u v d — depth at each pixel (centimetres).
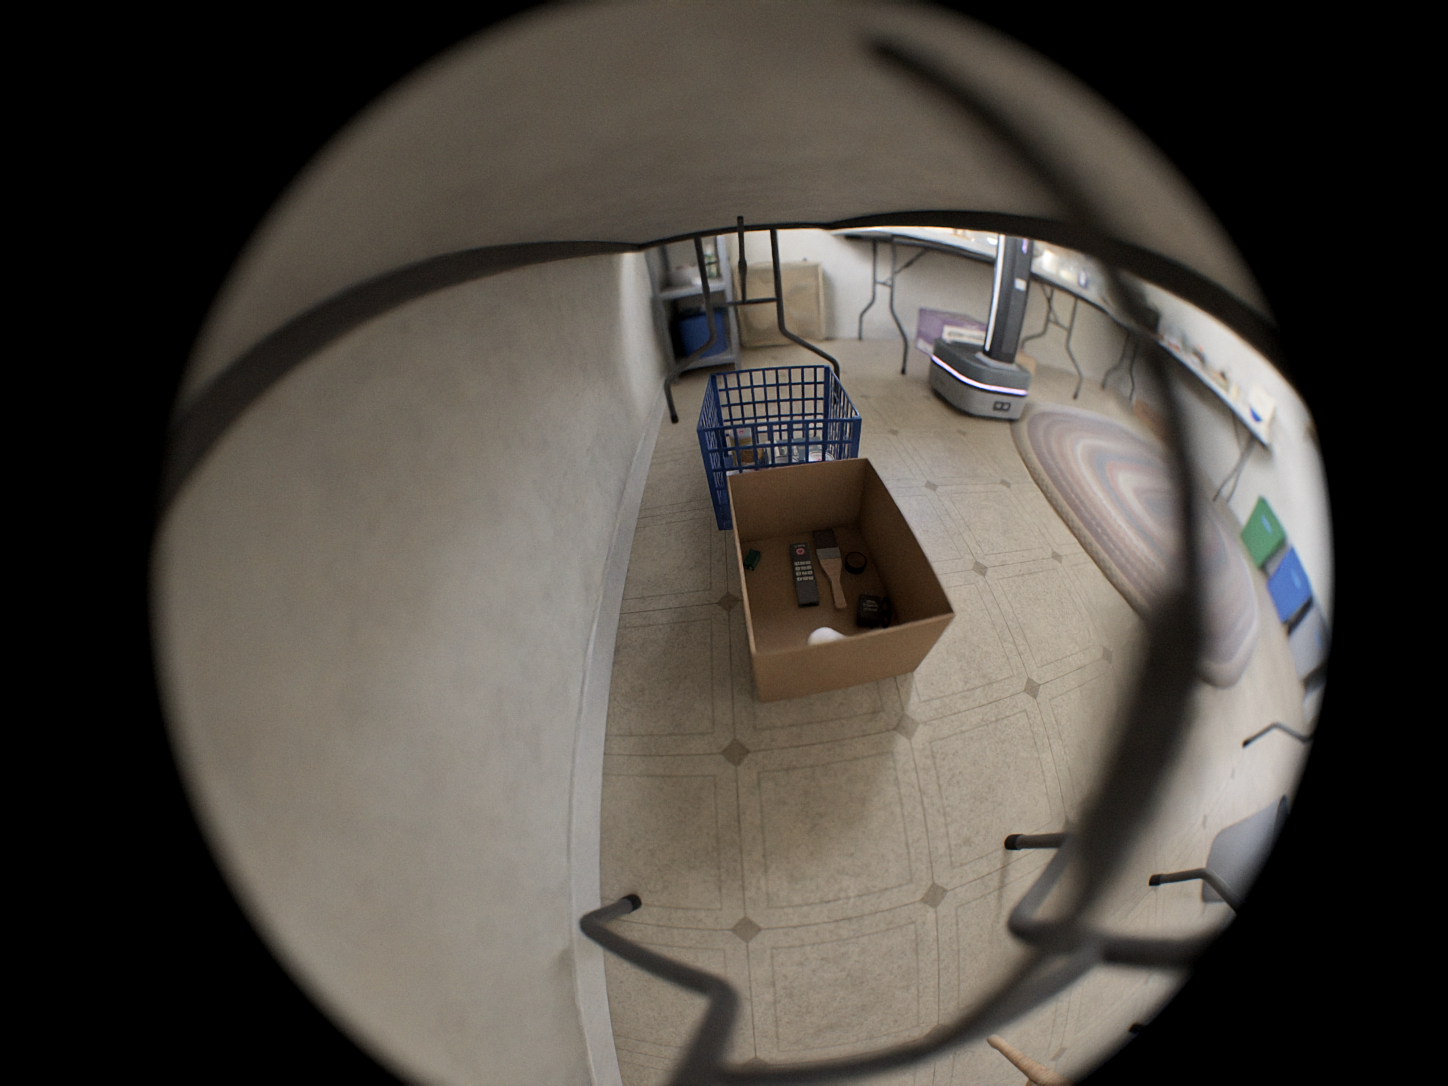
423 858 15.0
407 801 16.4
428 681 23.4
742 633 67.5
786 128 9.0
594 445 69.2
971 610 63.0
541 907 26.8
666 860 43.2
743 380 145.7
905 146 9.1
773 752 53.0
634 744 56.0
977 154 6.5
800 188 26.6
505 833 27.3
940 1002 19.2
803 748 52.7
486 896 19.8
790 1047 18.8
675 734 56.7
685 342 142.1
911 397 123.3
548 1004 16.3
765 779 50.4
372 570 18.1
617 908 32.3
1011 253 55.9
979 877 32.8
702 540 84.2
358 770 12.5
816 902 36.7
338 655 13.5
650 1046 19.0
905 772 47.3
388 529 20.1
